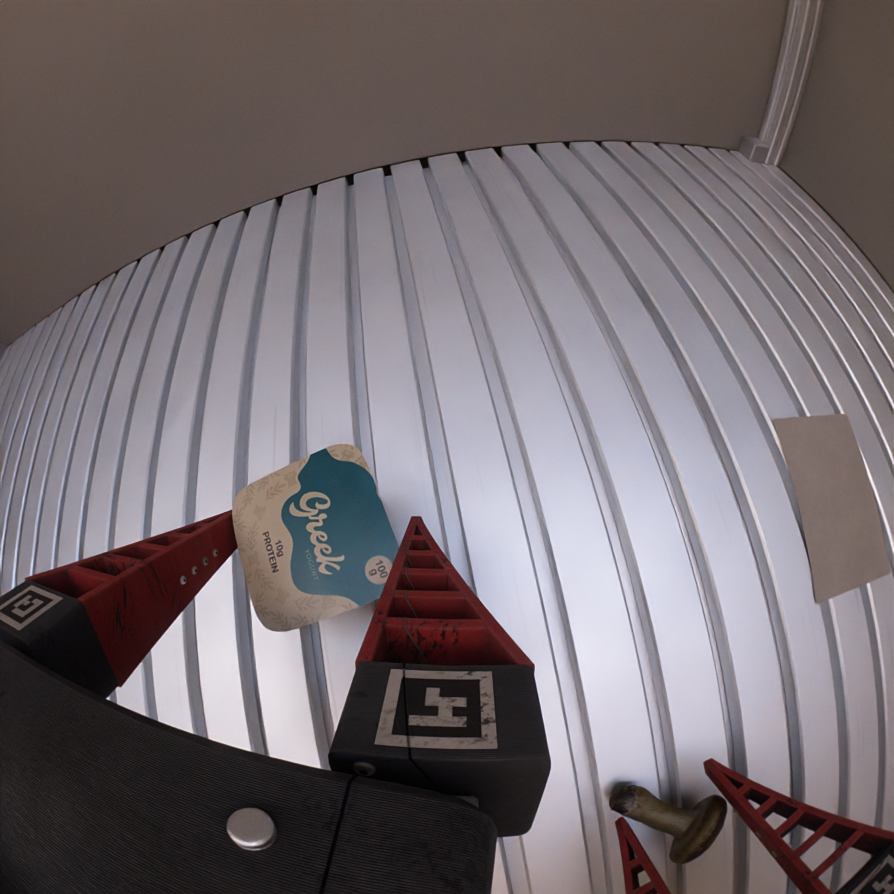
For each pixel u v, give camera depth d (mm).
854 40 103
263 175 336
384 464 216
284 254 311
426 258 282
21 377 334
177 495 225
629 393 215
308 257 322
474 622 85
